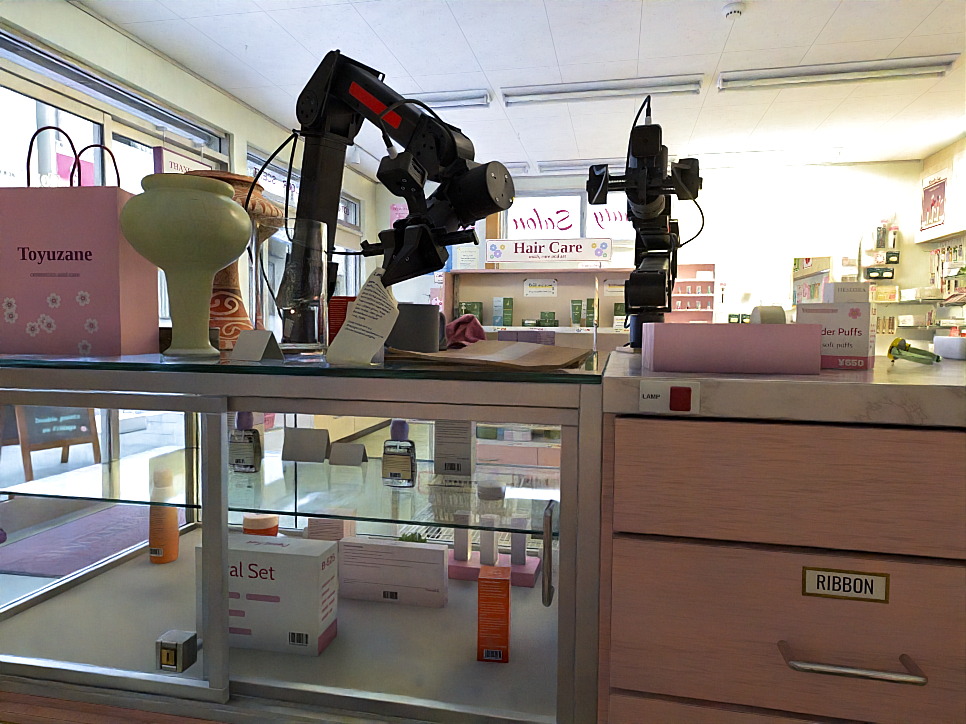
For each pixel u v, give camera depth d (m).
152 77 3.637
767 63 3.749
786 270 6.117
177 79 3.837
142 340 0.893
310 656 0.852
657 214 1.079
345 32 3.402
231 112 4.363
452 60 3.738
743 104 4.430
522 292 4.083
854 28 3.318
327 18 3.251
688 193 0.938
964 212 5.067
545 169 6.004
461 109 4.362
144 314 0.898
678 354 0.653
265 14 3.221
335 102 0.975
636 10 3.135
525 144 5.433
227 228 0.804
